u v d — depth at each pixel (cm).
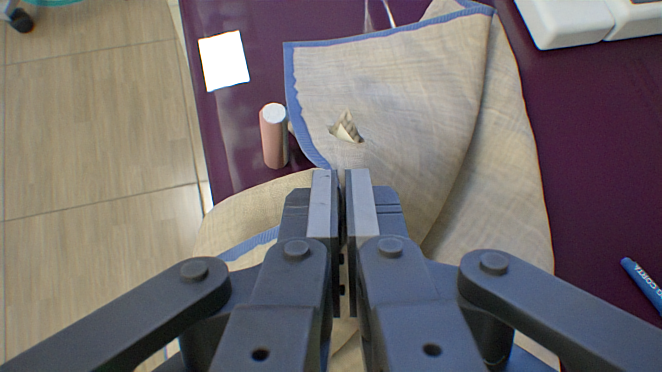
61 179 111.7
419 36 21.7
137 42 128.7
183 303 7.8
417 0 24.1
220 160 19.7
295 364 5.9
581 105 22.5
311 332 6.6
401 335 6.3
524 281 8.0
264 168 19.7
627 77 23.4
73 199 110.1
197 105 21.0
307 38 22.5
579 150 21.5
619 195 20.7
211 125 20.3
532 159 19.8
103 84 122.7
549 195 20.4
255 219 17.2
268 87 21.3
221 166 19.6
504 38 22.9
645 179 21.2
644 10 22.3
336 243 9.7
